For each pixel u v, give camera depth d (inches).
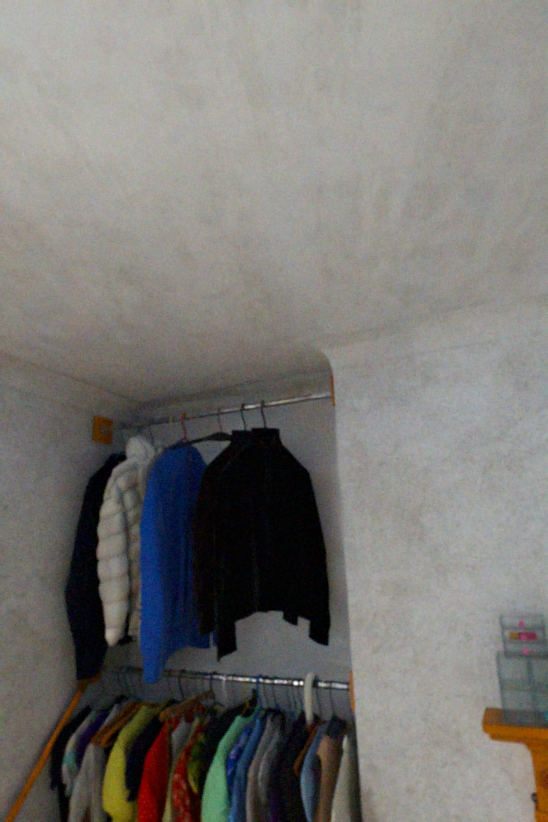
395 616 66.92
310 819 61.98
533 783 57.20
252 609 75.43
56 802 78.95
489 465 66.28
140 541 84.32
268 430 84.12
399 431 72.04
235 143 39.51
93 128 37.70
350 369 77.14
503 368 68.20
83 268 55.79
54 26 30.40
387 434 72.65
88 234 49.98
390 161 41.89
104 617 83.45
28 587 79.73
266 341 76.67
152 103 35.78
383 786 63.18
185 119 37.19
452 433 69.05
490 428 67.22
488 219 49.76
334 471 88.68
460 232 51.67
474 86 35.31
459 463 67.84
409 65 33.62
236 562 76.75
